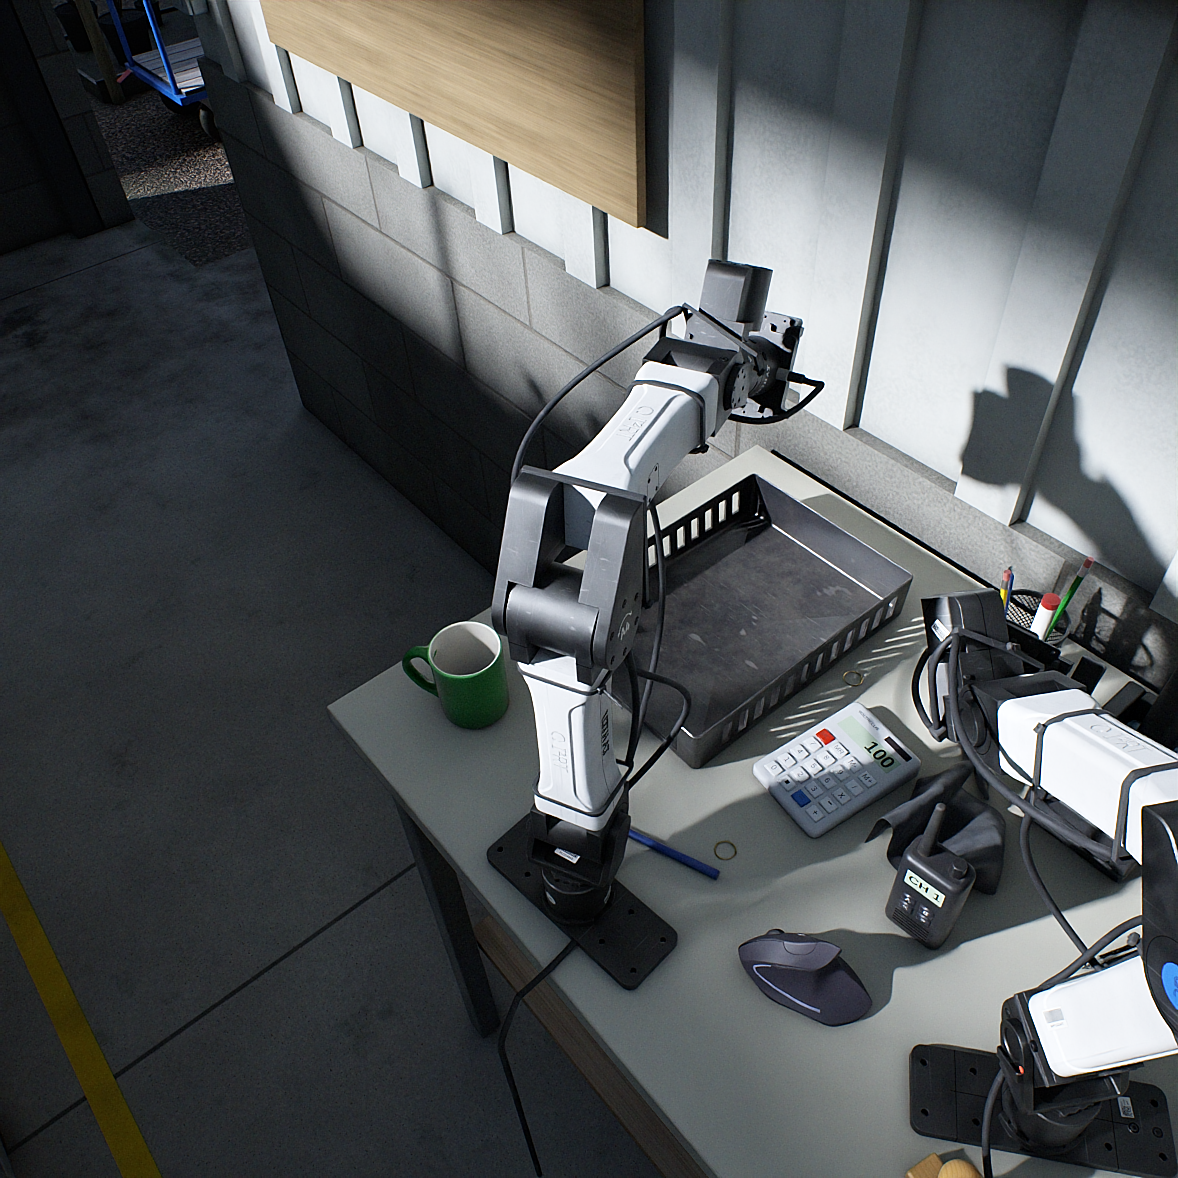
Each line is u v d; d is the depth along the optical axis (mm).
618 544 676
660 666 1181
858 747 1074
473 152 1697
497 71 1501
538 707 788
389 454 2761
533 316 1809
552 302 1737
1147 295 959
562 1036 1513
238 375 3292
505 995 1863
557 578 716
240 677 2417
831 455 1379
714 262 869
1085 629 1187
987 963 928
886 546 1302
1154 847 542
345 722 1153
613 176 1414
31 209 3928
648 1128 1421
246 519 2806
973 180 1039
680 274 1438
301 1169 1682
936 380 1204
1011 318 1059
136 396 3240
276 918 1990
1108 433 1062
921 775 1067
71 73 3683
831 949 868
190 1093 1774
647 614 1237
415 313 2186
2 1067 1821
